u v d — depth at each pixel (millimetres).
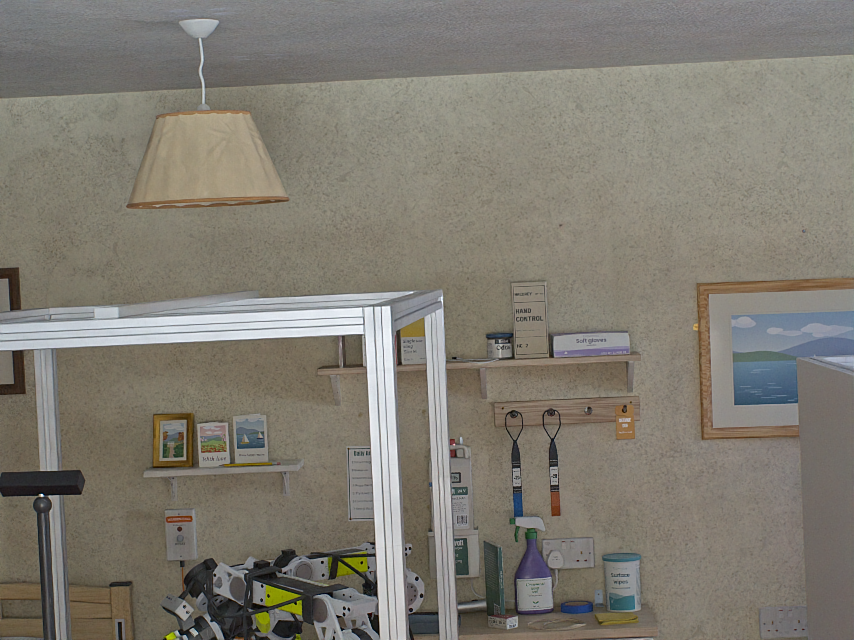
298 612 3232
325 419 5654
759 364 5597
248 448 5571
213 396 5663
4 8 3787
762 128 5582
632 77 5591
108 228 5658
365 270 5636
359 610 3179
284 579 3316
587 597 5643
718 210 5594
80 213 5660
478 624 5414
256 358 5655
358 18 4204
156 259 5656
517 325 5528
